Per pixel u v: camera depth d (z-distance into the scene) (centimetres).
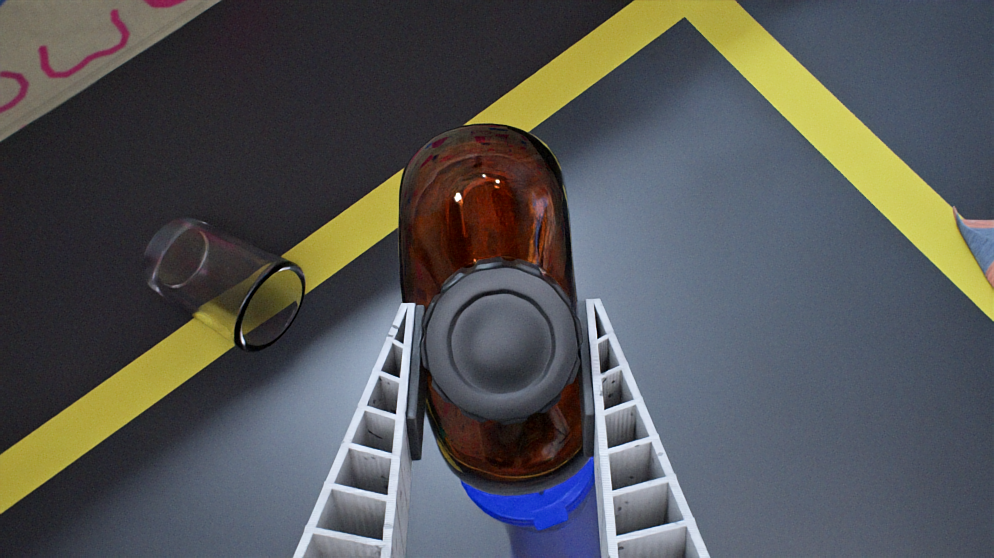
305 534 19.1
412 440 21.7
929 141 69.8
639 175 71.6
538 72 75.5
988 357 64.3
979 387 63.8
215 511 66.9
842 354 65.5
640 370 66.7
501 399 21.3
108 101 79.1
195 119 77.7
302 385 69.2
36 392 71.4
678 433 64.9
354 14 79.3
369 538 19.0
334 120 76.2
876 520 61.8
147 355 71.3
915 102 70.9
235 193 75.0
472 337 21.1
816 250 68.1
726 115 72.4
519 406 21.3
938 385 64.1
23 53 74.4
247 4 80.8
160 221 74.9
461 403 21.3
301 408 68.6
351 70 77.5
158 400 70.1
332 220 73.2
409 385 21.9
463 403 21.3
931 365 64.6
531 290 21.1
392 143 74.9
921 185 68.7
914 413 63.7
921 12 73.3
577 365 21.3
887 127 70.5
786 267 67.9
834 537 61.7
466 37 77.3
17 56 74.3
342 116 76.2
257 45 79.3
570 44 76.0
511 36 76.9
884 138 70.3
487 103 75.1
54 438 70.0
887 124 70.6
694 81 73.6
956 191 68.3
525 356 21.1
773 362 65.8
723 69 73.7
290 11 80.1
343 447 20.6
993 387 63.7
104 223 75.4
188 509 67.1
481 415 21.3
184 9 79.8
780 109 72.0
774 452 63.8
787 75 72.8
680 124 72.6
